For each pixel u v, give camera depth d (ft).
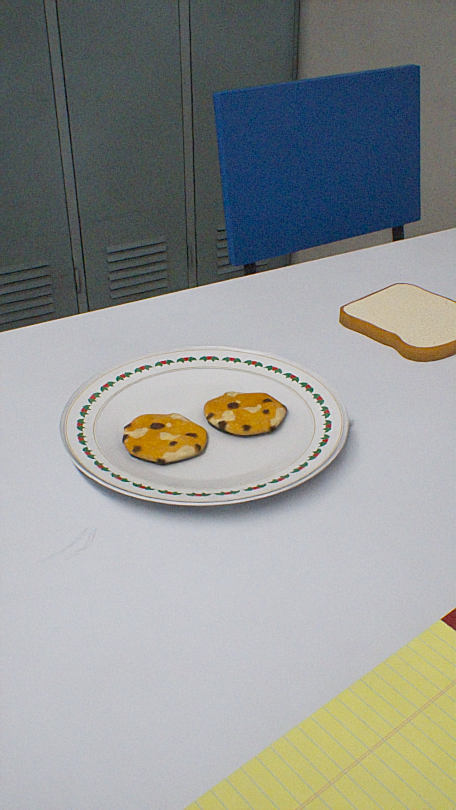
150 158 6.353
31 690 1.389
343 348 2.395
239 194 3.970
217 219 6.900
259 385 2.173
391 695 1.347
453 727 1.296
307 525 1.740
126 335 2.471
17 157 5.858
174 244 6.811
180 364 2.238
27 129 5.801
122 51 5.869
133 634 1.491
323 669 1.422
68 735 1.315
